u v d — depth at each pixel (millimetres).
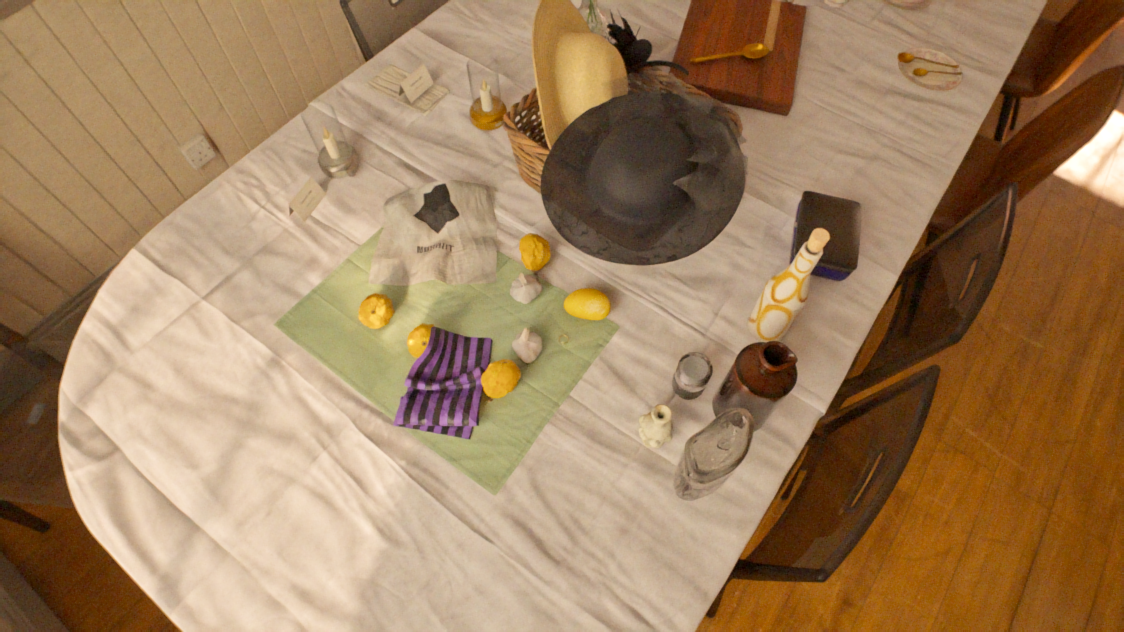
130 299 1208
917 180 1351
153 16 1669
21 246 1704
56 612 1623
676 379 1071
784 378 935
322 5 2089
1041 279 2128
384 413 1095
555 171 1125
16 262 1716
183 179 2013
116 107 1718
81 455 1056
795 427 1078
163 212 2016
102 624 1610
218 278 1231
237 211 1313
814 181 1350
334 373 1131
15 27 1426
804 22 1558
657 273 1233
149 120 1816
